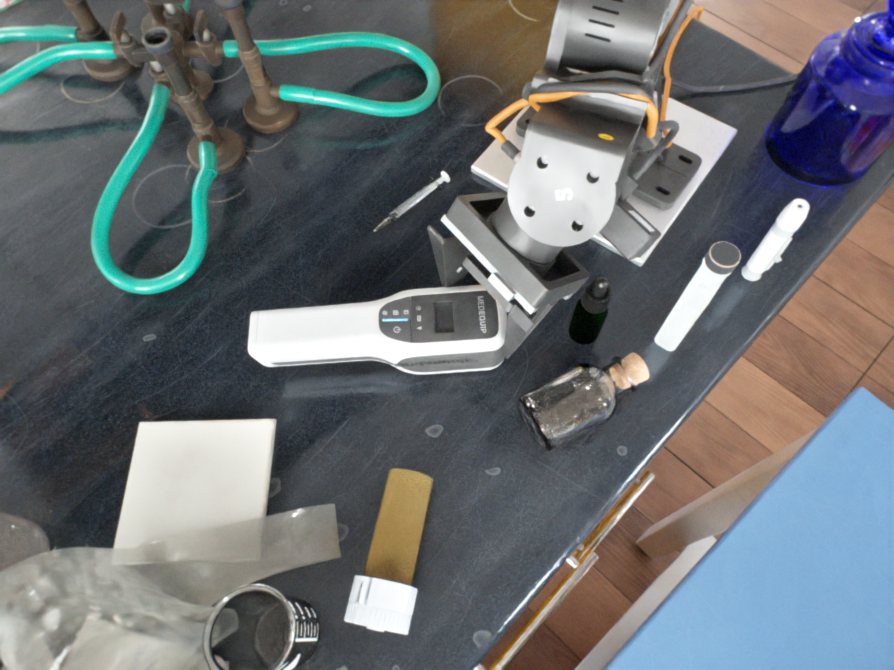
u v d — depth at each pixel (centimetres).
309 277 62.0
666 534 109.8
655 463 135.6
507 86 72.2
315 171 67.4
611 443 54.5
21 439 55.5
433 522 52.0
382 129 69.8
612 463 53.8
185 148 69.0
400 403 56.3
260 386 57.2
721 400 141.4
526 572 50.3
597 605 124.1
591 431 55.0
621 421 55.4
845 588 52.3
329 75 73.3
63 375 57.9
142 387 57.3
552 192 34.9
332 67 73.8
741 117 69.7
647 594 102.9
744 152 67.7
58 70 74.0
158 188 66.7
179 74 58.4
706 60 73.4
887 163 66.7
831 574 52.7
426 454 54.4
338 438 55.1
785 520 54.6
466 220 45.8
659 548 117.5
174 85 59.3
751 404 140.9
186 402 56.7
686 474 134.6
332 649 48.2
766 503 55.2
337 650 48.1
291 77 73.2
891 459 56.7
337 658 47.9
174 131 70.0
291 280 61.8
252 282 61.8
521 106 44.2
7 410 56.6
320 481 53.5
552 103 37.7
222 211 65.4
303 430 55.4
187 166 67.9
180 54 67.3
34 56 67.3
